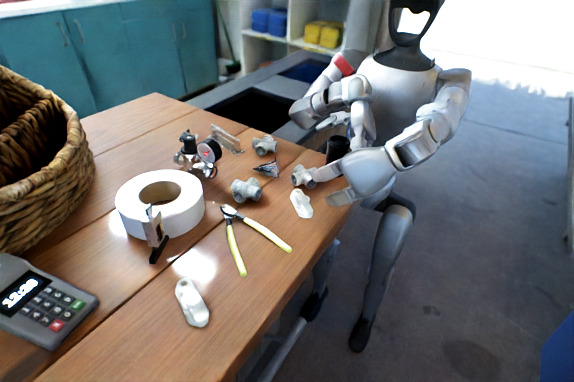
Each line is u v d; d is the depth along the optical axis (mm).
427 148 552
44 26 2062
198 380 456
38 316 486
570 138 2058
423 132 553
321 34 2906
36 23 2026
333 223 698
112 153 862
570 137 2068
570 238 1404
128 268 590
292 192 747
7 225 561
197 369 466
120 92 2594
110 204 714
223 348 489
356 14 2751
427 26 778
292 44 3010
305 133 1157
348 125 1518
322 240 659
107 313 526
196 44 3035
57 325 482
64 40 2172
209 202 733
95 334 500
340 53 926
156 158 854
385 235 1098
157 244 578
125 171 806
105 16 2322
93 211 696
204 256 616
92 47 2321
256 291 563
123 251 619
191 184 692
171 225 628
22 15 1962
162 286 564
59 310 496
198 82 3209
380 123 922
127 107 1064
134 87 2675
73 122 716
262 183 794
